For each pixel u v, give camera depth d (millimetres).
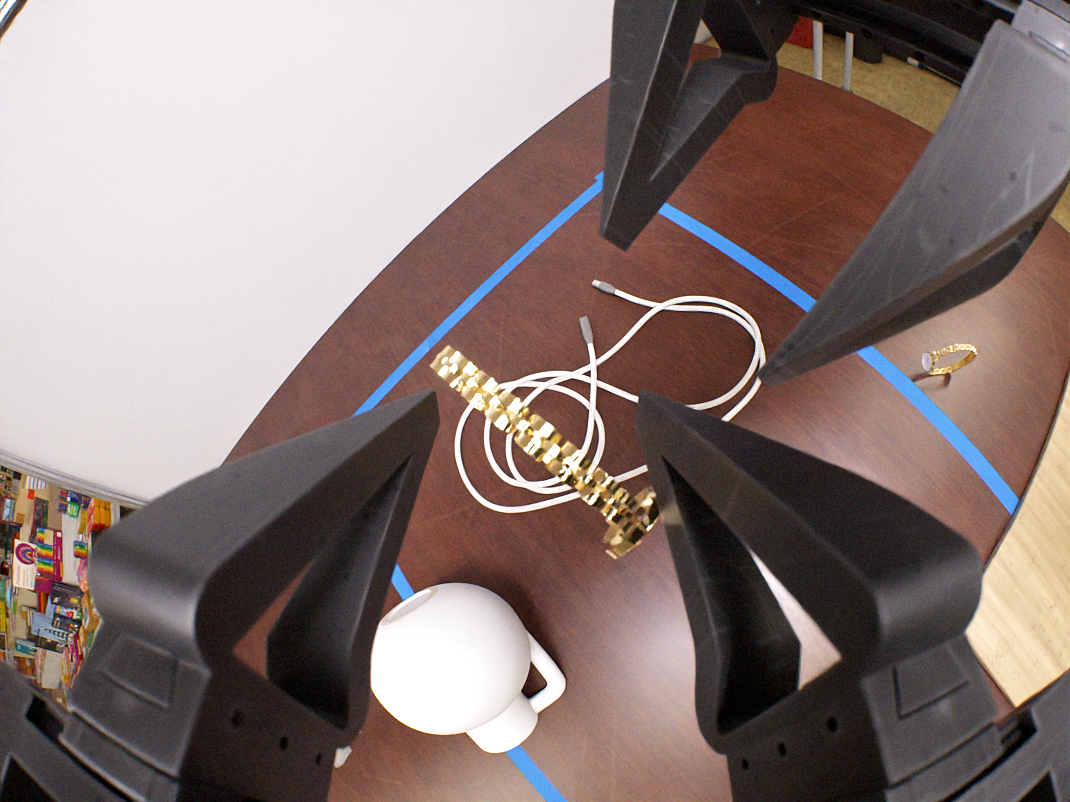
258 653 517
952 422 284
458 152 625
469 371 88
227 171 430
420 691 266
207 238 468
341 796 380
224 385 624
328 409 623
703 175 504
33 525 1343
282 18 336
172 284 469
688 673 319
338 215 578
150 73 278
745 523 53
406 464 86
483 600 333
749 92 85
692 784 270
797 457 57
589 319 495
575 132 636
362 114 494
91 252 355
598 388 460
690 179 510
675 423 78
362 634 64
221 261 502
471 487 471
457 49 497
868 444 322
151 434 570
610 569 386
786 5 68
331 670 58
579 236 547
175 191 397
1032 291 256
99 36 200
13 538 1344
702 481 67
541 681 367
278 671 58
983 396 272
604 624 368
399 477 83
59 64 183
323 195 543
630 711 324
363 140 522
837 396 350
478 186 675
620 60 75
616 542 92
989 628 191
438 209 678
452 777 352
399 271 670
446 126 581
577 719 339
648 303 464
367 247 646
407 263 670
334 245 607
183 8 249
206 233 463
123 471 560
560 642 377
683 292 458
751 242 444
